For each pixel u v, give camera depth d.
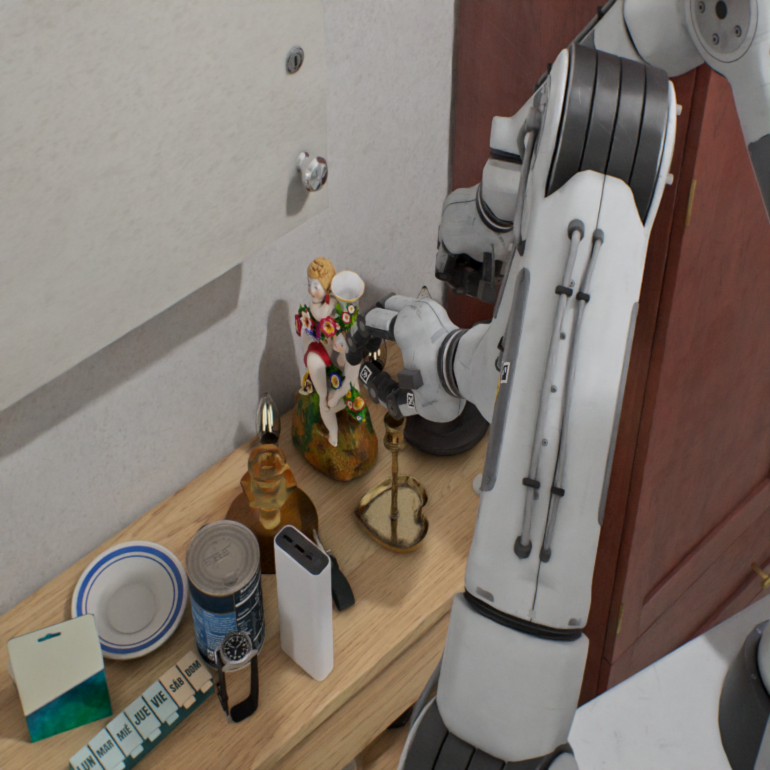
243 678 1.418
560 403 0.853
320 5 1.219
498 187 1.303
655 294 1.460
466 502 1.585
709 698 1.171
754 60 0.986
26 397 1.372
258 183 1.265
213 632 1.387
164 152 1.162
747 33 0.981
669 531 1.771
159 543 1.541
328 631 1.382
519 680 0.840
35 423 1.398
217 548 1.392
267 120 1.236
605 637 1.805
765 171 1.009
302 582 1.337
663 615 1.881
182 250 1.231
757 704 1.098
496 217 1.388
